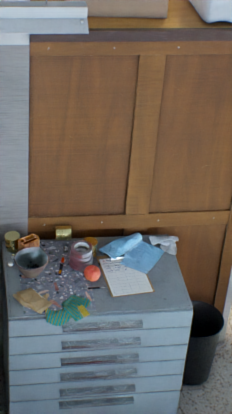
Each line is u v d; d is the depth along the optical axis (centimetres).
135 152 450.7
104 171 456.8
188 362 498.3
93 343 430.3
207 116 446.4
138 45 415.2
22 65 412.3
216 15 416.0
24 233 470.5
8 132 432.4
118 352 440.4
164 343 441.6
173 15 427.3
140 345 439.9
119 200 469.3
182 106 440.7
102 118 437.8
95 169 455.2
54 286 438.4
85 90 427.1
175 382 459.9
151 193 469.7
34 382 444.1
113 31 405.2
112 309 427.4
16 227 467.4
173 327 436.3
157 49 417.9
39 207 464.1
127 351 441.0
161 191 469.9
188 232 489.5
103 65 420.6
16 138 435.1
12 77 415.2
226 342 542.3
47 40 402.9
